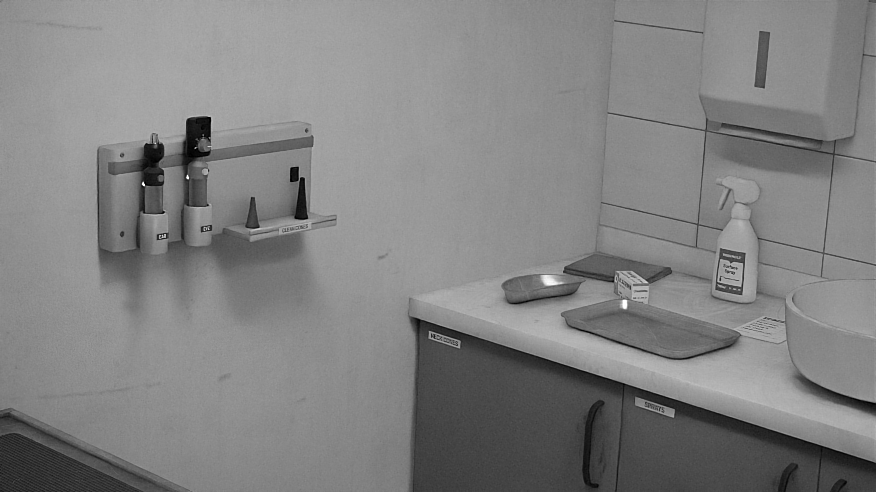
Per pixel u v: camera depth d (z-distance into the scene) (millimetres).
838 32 3123
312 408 3171
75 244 2697
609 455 3035
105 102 2685
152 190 2685
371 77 3111
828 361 2744
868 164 3243
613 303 3260
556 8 3464
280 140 2913
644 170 3612
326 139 3058
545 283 3386
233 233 2839
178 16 2757
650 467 2975
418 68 3198
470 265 3426
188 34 2779
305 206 2938
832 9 3104
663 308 3301
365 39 3080
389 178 3200
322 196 3079
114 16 2665
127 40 2692
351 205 3139
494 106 3382
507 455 3210
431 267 3339
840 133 3203
